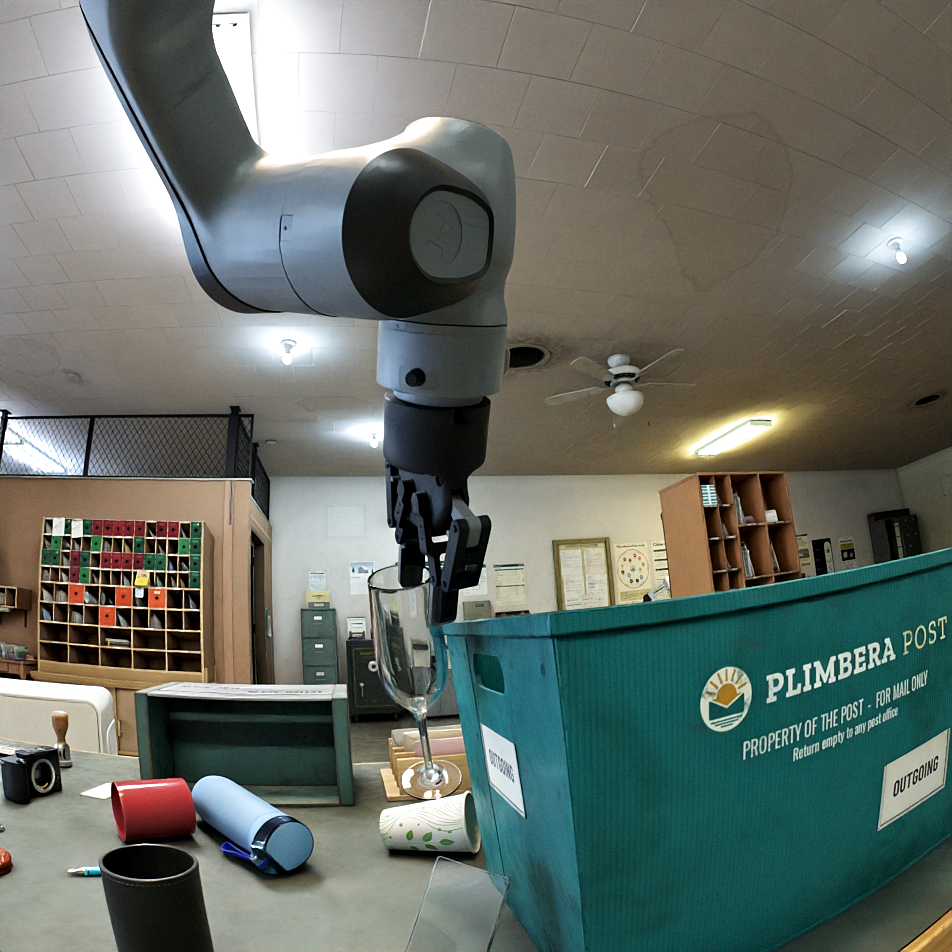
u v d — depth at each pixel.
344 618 6.759
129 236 2.530
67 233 2.383
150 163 2.088
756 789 0.290
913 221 2.581
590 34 1.702
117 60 0.195
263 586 5.968
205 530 4.174
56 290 2.823
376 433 5.722
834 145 2.126
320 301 0.283
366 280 0.257
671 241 2.979
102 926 0.307
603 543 7.753
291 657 6.472
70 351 3.540
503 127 2.175
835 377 4.954
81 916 0.312
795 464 8.424
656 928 0.257
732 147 2.238
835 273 3.212
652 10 1.572
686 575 3.997
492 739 0.429
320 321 3.629
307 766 0.860
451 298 0.303
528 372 4.626
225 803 0.571
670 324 3.927
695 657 0.300
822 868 0.286
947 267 2.989
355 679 5.969
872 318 3.781
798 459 8.110
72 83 1.554
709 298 3.578
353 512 7.185
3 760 0.554
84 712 1.160
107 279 2.838
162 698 0.812
